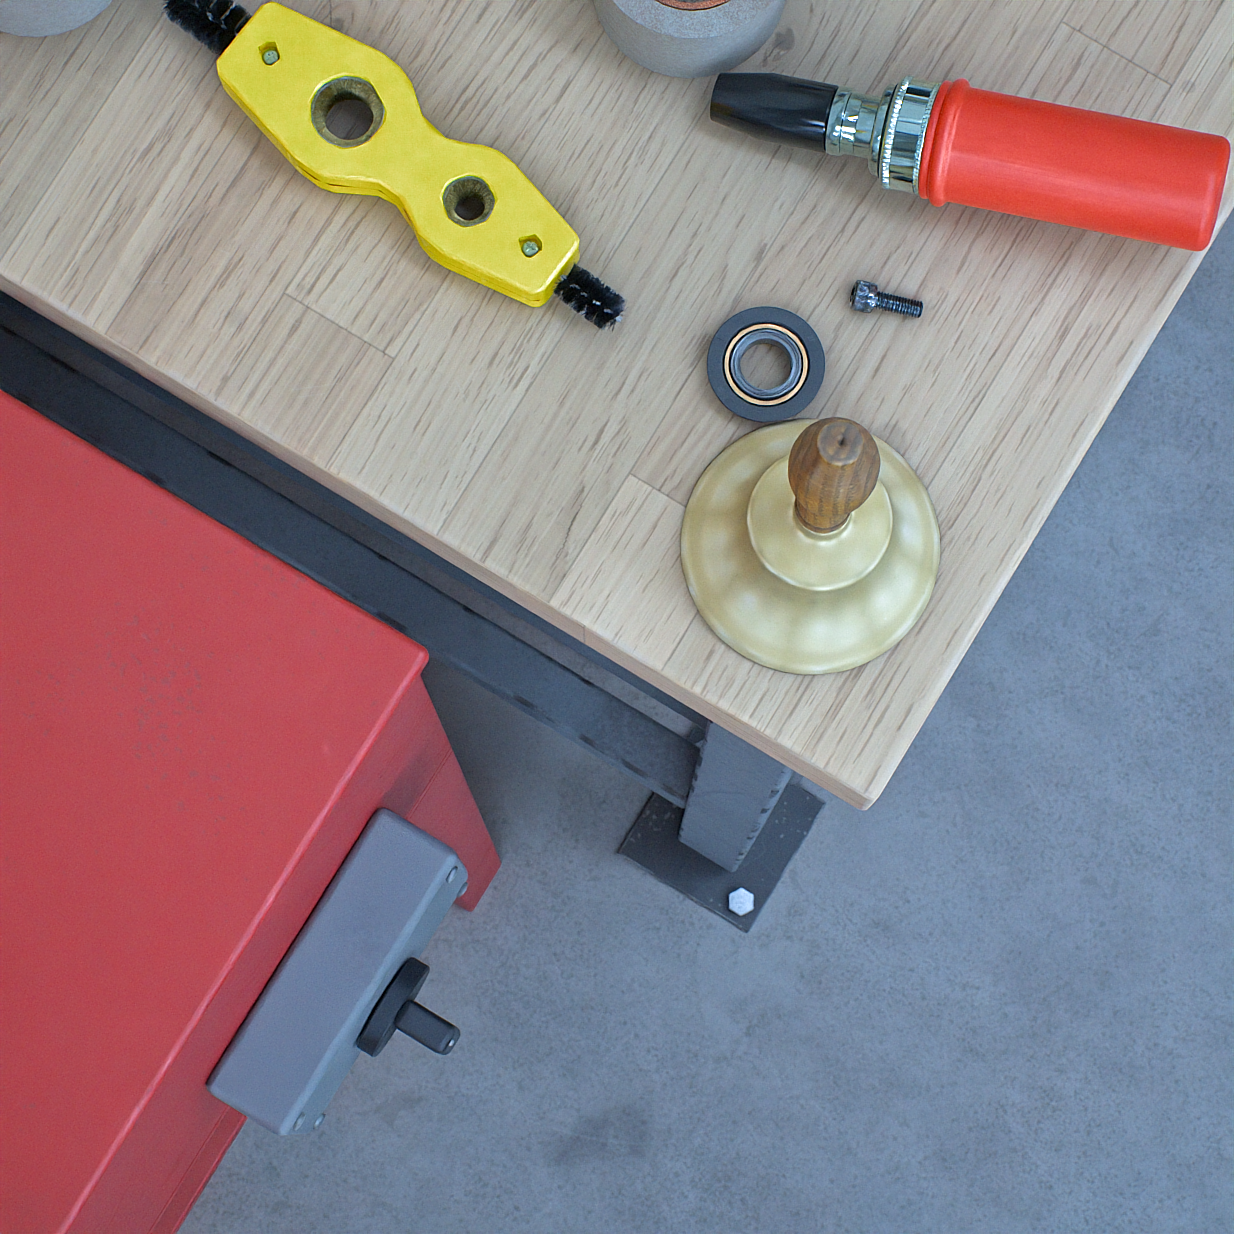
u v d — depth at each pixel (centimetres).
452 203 104.2
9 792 103.2
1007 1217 189.2
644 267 105.2
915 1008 191.0
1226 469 196.0
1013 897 192.0
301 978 116.6
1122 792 193.0
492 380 104.6
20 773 103.3
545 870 192.2
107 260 105.2
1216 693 193.9
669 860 191.8
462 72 106.2
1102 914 191.9
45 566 104.3
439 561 171.5
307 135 103.9
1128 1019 191.0
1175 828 192.7
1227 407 196.6
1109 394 104.6
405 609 176.3
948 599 103.6
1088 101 106.1
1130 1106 190.2
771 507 98.2
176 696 103.6
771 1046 190.7
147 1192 118.9
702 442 104.3
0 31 106.3
